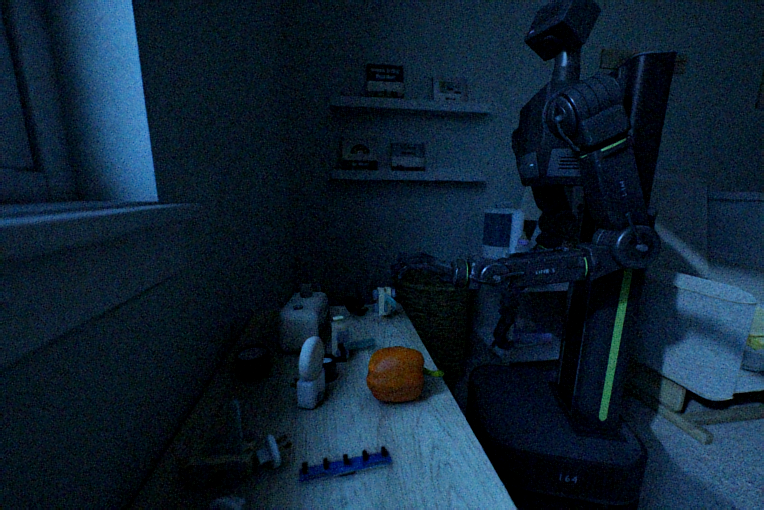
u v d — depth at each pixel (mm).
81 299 255
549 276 677
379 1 1439
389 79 1482
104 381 296
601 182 642
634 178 637
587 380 872
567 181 781
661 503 951
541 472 819
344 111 1510
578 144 660
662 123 730
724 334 1020
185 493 316
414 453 367
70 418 258
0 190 288
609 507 827
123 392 321
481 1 1500
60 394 249
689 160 1828
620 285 797
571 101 619
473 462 355
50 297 227
